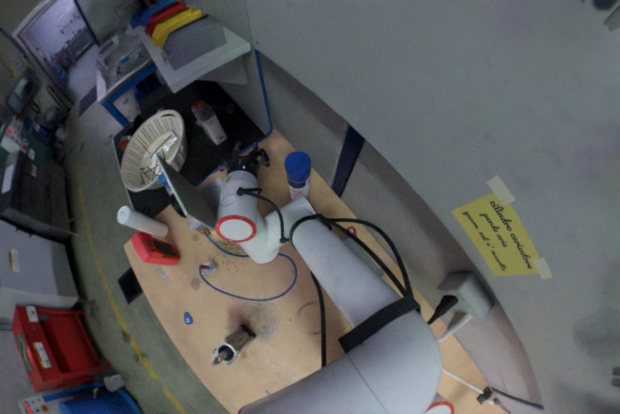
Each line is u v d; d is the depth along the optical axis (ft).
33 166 3.114
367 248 1.034
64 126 6.344
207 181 2.361
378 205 1.733
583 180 0.259
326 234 1.254
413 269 1.899
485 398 1.555
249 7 0.935
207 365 1.808
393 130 0.849
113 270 4.699
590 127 0.174
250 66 1.911
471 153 0.595
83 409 1.583
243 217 1.250
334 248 1.126
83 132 6.122
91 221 5.063
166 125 2.925
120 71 2.984
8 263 1.394
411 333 0.627
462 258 1.179
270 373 1.819
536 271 0.546
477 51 0.360
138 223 1.698
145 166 2.872
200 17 1.366
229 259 2.128
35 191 3.105
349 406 0.476
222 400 1.697
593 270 0.267
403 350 0.575
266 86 1.955
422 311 2.009
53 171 4.348
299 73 1.104
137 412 3.275
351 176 1.806
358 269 0.967
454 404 1.656
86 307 4.285
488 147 0.524
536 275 0.552
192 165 2.885
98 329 4.141
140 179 2.771
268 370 1.827
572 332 0.367
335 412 0.472
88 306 4.304
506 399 1.398
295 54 0.998
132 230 5.044
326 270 1.049
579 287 0.339
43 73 3.256
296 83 1.496
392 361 0.551
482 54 0.354
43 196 3.505
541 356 0.596
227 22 1.565
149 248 1.585
